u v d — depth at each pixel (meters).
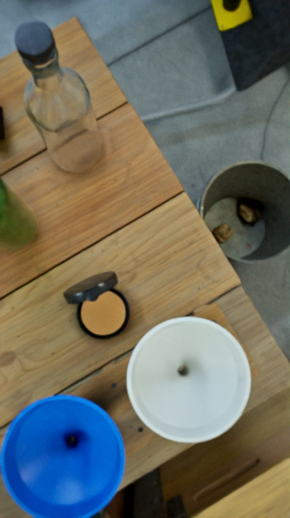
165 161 0.704
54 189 0.701
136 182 0.702
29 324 0.685
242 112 1.534
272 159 1.520
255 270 1.490
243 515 0.885
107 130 0.709
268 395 0.674
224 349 0.567
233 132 1.529
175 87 1.543
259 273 1.489
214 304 0.604
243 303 0.685
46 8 1.569
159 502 1.030
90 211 0.698
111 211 0.698
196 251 0.692
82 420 0.577
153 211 0.698
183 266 0.690
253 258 1.345
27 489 0.549
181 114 1.535
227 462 1.038
